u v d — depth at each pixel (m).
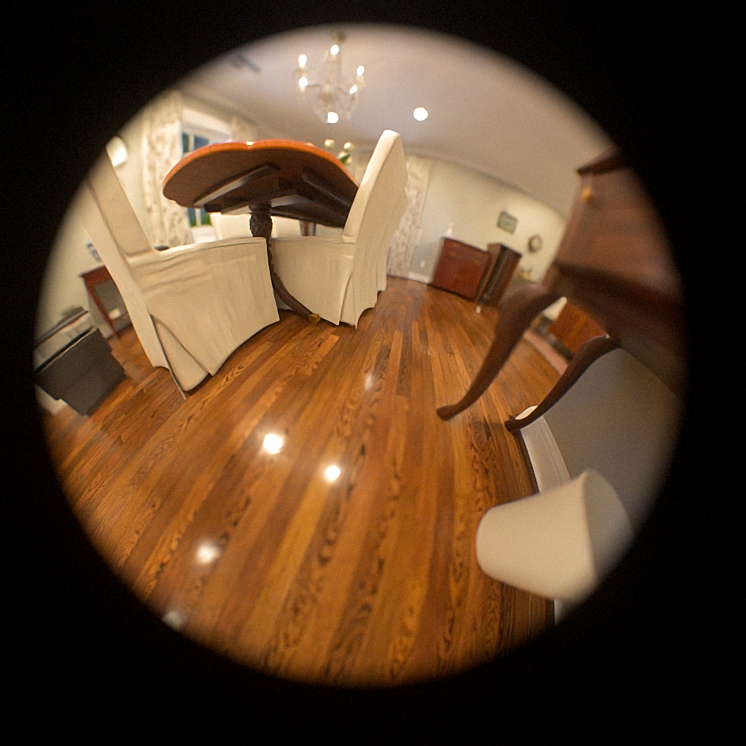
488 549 0.143
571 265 0.095
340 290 0.744
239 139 0.616
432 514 0.253
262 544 0.162
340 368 0.620
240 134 0.574
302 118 0.741
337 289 0.747
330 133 1.099
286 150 0.199
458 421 0.479
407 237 2.263
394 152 0.326
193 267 0.293
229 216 0.719
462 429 0.453
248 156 0.185
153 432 0.230
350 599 0.105
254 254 0.514
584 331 1.002
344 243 0.604
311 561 0.159
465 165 1.240
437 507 0.266
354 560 0.172
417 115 0.645
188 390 0.388
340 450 0.373
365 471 0.336
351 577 0.143
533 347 1.285
